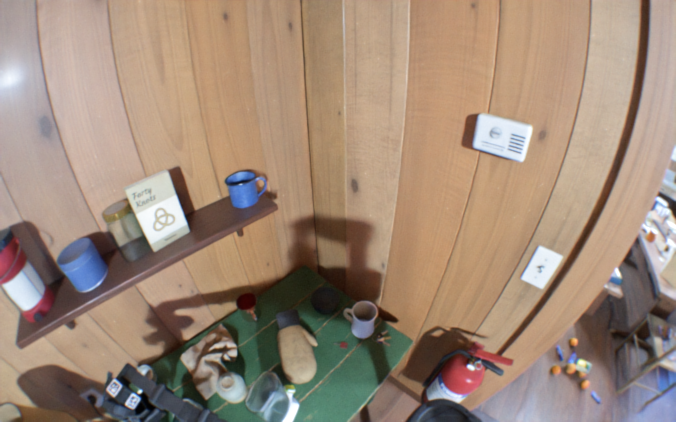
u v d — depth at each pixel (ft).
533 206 1.484
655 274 2.378
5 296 0.934
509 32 1.146
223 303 2.908
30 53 0.758
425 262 2.470
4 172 0.856
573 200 1.241
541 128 1.261
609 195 0.998
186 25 1.554
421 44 1.613
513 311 1.866
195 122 1.960
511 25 1.114
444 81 1.626
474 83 1.475
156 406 1.164
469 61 1.429
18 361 0.981
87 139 1.335
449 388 2.117
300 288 3.365
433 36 1.520
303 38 2.462
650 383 1.963
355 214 2.976
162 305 2.258
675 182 5.384
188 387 2.080
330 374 2.309
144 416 1.073
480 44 1.320
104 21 1.088
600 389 2.688
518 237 1.648
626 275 5.045
